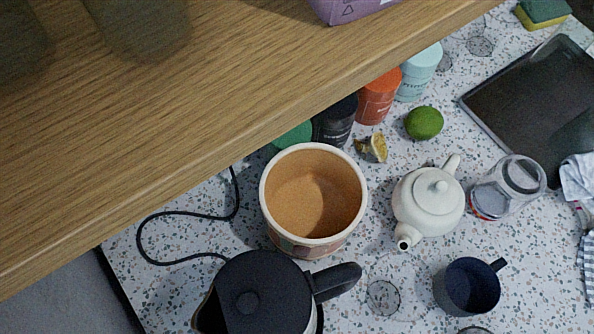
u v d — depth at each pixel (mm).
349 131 770
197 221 748
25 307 422
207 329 496
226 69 295
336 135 751
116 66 294
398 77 740
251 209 759
